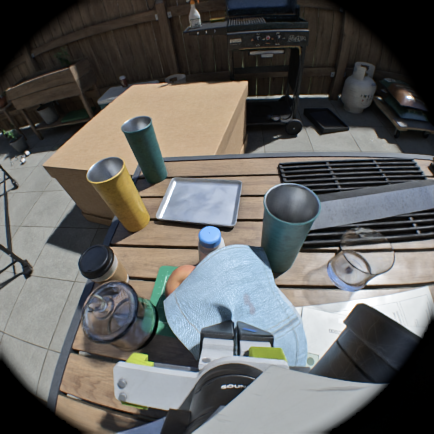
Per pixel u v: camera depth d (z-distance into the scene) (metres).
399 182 0.499
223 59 2.136
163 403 0.128
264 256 0.337
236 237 0.479
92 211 1.424
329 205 0.450
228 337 0.160
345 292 0.374
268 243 0.354
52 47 2.054
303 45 1.333
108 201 0.438
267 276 0.311
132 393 0.131
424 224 0.428
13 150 2.585
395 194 0.442
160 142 1.126
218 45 2.034
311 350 0.323
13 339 1.063
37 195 1.863
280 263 0.382
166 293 0.358
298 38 1.303
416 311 0.324
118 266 0.392
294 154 0.629
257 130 2.013
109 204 0.447
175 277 0.354
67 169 1.098
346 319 0.056
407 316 0.324
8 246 1.232
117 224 0.548
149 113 1.361
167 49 2.034
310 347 0.326
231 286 0.235
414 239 0.412
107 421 0.292
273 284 0.315
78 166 1.080
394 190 0.447
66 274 1.305
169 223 0.529
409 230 0.415
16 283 1.303
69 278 1.284
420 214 0.431
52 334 1.074
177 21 1.887
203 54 2.116
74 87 2.013
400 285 0.365
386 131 1.797
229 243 0.472
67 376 0.340
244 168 0.619
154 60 2.201
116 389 0.132
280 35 1.307
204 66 2.212
